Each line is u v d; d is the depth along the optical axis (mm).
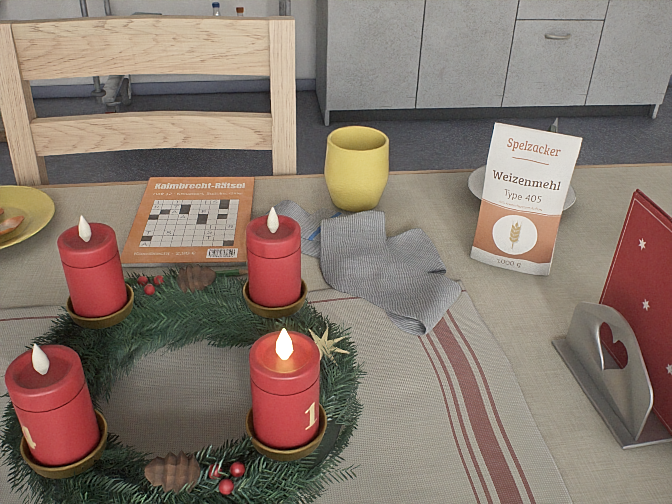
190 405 592
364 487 525
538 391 619
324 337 575
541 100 2967
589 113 3097
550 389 621
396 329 685
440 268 759
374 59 2766
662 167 1017
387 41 2729
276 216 568
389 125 2952
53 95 3127
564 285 757
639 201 588
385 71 2801
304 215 859
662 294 567
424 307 689
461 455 554
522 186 713
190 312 633
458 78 2859
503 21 2740
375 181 847
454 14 2699
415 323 688
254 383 445
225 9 3018
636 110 3118
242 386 613
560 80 2923
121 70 911
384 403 600
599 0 2737
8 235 806
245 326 626
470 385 621
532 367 645
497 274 772
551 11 2740
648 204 576
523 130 711
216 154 2671
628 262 612
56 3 2908
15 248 791
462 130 2929
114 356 601
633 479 538
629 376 566
